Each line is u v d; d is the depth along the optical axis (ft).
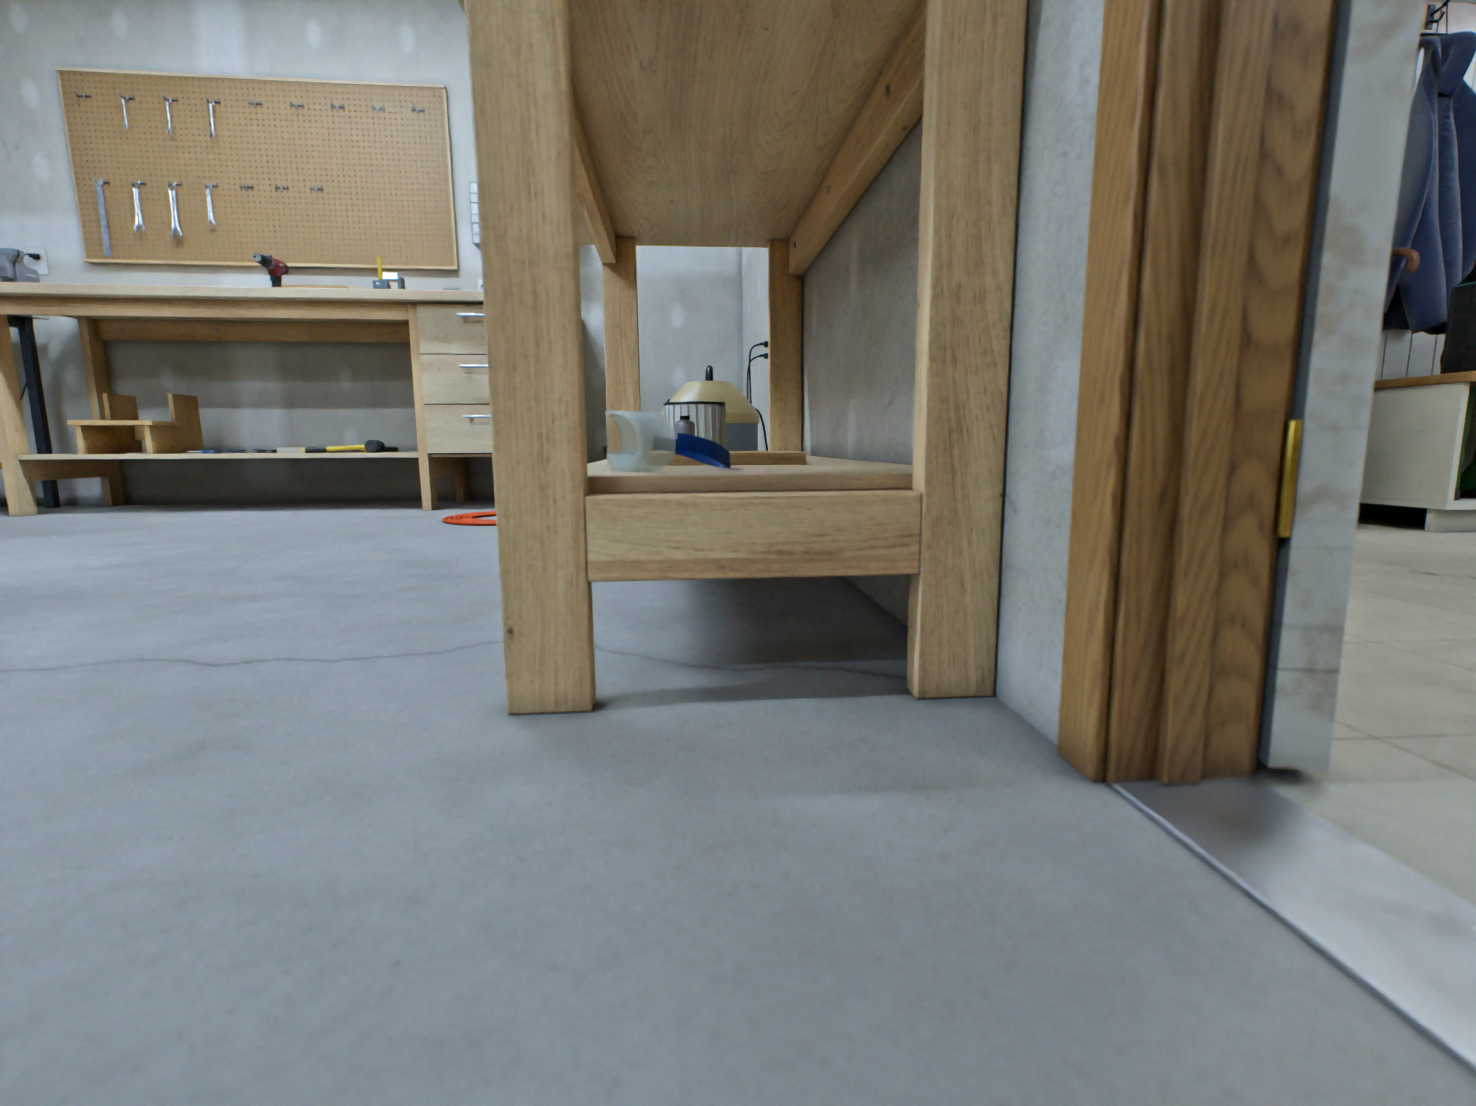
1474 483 7.635
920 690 2.646
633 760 2.162
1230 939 1.380
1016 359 2.470
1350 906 1.452
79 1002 1.252
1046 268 2.263
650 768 2.108
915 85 3.048
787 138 4.267
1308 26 1.735
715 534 2.498
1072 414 2.130
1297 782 2.005
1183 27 1.711
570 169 2.295
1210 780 1.982
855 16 3.061
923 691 2.648
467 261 11.726
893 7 3.002
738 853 1.670
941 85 2.352
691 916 1.450
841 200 4.462
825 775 2.056
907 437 3.640
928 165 2.425
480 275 11.773
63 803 1.944
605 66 3.447
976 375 2.497
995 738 2.305
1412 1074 1.094
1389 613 3.921
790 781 2.021
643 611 4.076
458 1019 1.199
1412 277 7.630
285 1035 1.173
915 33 3.032
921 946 1.361
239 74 11.081
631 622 3.828
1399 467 7.507
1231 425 1.821
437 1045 1.149
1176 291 1.799
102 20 10.837
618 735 2.348
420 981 1.285
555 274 2.333
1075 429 2.115
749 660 3.144
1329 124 1.802
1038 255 2.311
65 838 1.771
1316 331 1.840
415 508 10.803
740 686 2.810
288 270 11.313
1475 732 2.344
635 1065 1.108
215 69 11.045
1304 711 1.974
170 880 1.594
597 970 1.305
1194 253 1.789
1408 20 1.722
